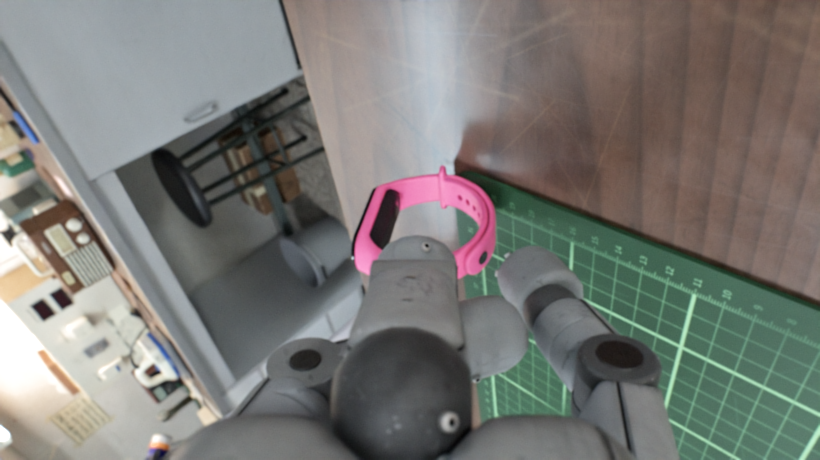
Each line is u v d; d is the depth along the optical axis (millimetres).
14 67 1333
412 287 113
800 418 199
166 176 1889
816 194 155
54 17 1355
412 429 76
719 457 241
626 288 223
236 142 1934
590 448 73
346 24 260
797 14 135
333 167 348
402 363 79
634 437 123
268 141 2444
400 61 248
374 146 301
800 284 174
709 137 168
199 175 2534
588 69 184
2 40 1298
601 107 188
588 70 184
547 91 201
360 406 77
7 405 2285
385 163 303
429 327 92
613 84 181
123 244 1672
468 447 75
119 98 1529
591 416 134
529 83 204
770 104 151
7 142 1805
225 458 72
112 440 2713
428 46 230
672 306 212
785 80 145
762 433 215
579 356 150
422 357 80
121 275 1931
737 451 231
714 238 186
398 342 82
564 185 220
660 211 195
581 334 159
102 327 2259
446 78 233
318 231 2501
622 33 169
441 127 253
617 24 169
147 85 1570
